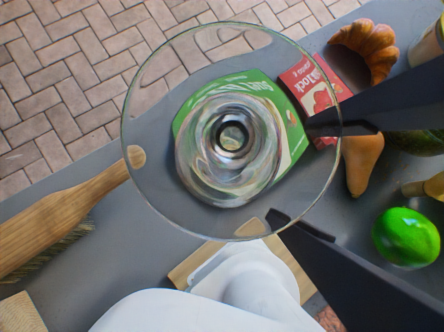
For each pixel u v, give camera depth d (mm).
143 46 1323
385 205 443
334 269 53
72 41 1288
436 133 355
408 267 353
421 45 451
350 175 416
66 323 366
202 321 132
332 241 66
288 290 318
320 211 429
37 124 1211
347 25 489
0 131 1190
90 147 1221
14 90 1222
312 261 60
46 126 1214
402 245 344
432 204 452
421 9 513
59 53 1272
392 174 453
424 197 453
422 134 368
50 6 1303
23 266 345
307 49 472
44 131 1209
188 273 379
